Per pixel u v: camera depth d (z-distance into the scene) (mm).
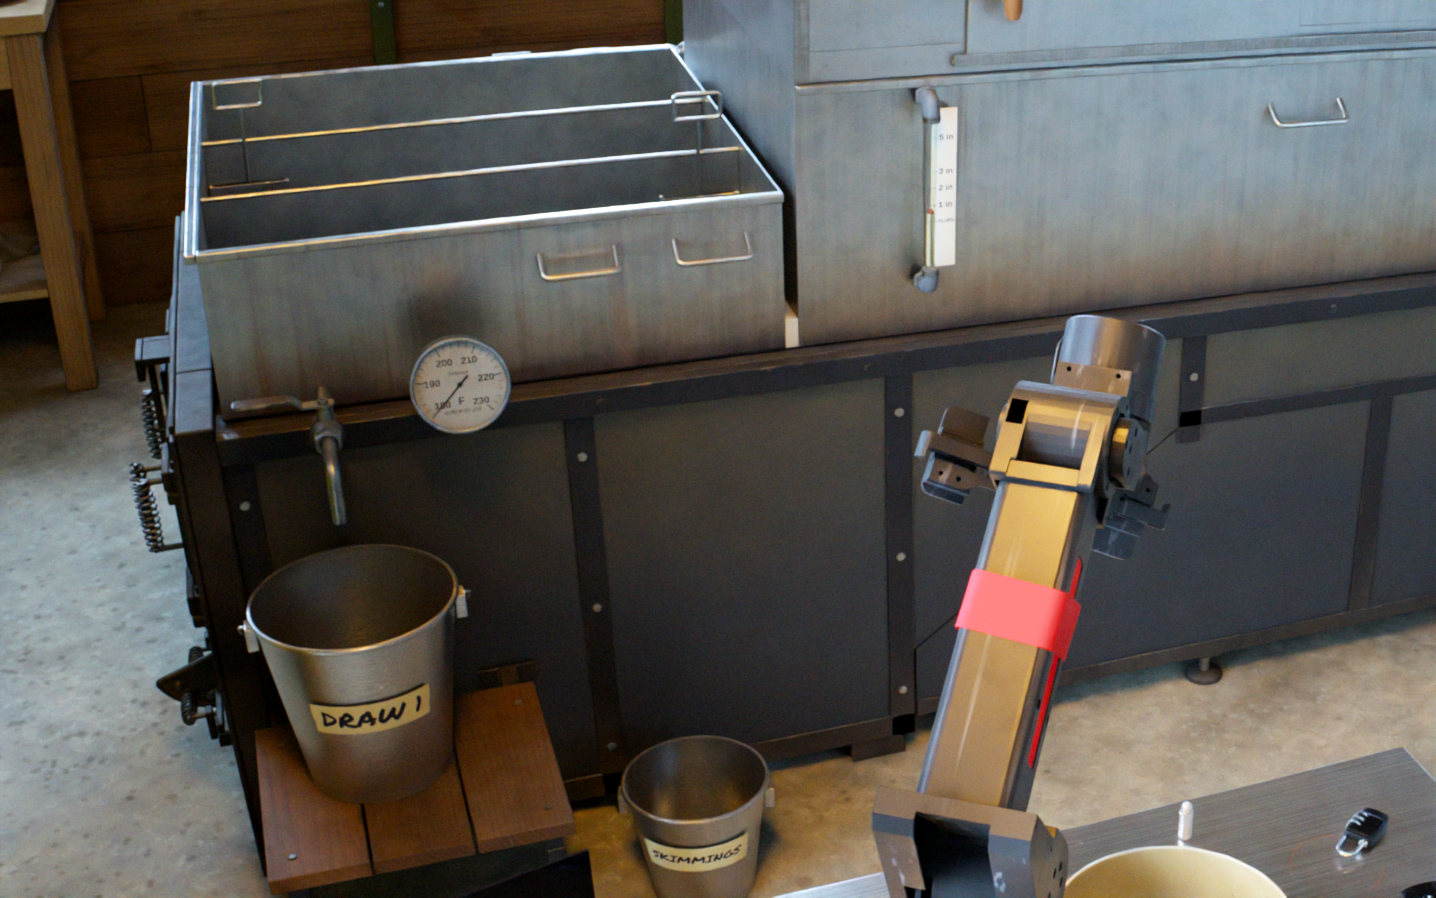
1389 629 3613
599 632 2743
